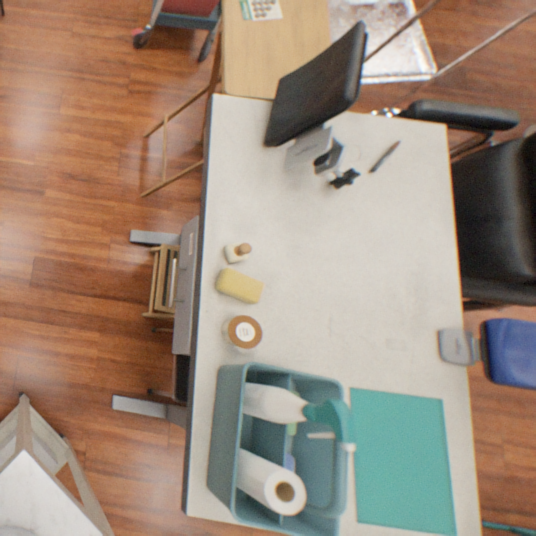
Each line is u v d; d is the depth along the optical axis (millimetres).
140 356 1398
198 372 666
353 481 627
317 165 688
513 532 1237
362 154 756
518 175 815
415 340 677
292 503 490
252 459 550
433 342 676
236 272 672
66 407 1360
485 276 834
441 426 644
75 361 1395
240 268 706
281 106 738
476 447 1327
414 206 732
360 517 614
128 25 1716
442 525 612
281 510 489
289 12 932
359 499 620
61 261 1477
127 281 1459
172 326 1421
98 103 1629
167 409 1305
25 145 1587
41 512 577
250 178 746
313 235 720
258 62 901
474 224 867
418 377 663
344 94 596
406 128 769
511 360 629
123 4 1741
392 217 727
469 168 894
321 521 550
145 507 1289
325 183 743
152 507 1289
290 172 748
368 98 1631
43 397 1367
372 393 656
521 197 806
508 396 1364
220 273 692
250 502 605
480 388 1370
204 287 699
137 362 1393
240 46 911
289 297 694
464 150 947
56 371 1387
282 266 707
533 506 1286
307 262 708
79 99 1634
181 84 1649
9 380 1381
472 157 895
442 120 851
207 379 663
